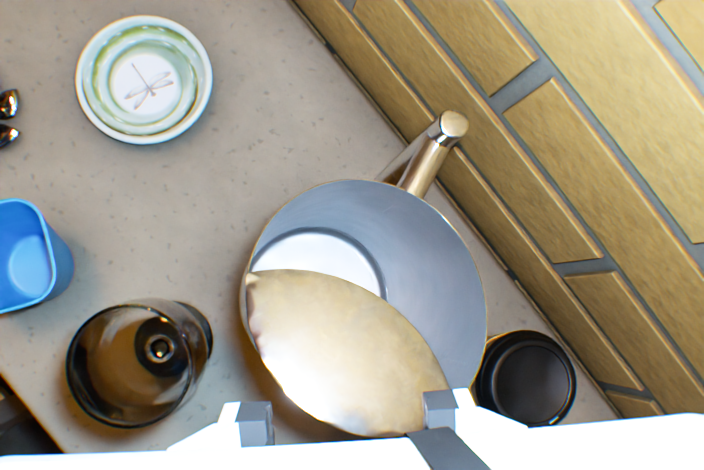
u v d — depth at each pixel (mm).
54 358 481
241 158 517
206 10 524
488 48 356
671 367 421
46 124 496
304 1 519
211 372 498
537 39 316
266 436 208
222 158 515
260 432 208
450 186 531
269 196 518
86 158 498
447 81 417
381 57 476
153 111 501
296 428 504
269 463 164
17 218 430
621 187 341
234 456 168
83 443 478
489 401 423
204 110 516
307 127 528
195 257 504
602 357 502
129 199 501
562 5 285
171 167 508
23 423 1097
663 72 262
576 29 288
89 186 497
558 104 339
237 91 522
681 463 151
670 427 166
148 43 504
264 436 208
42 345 480
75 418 479
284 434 502
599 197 365
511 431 173
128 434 484
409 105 490
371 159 534
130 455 172
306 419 506
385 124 539
